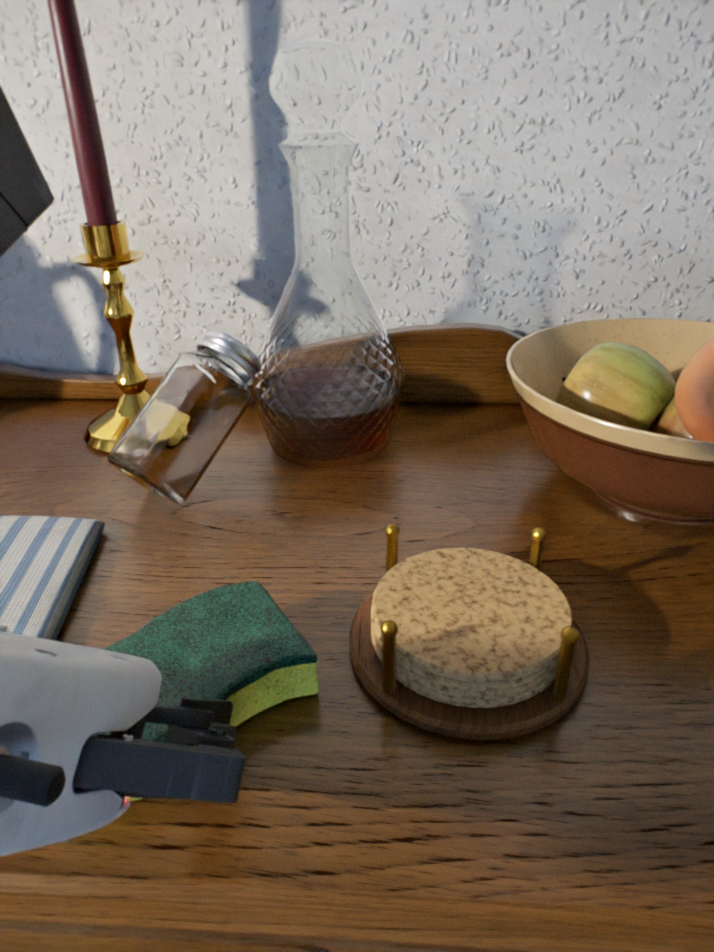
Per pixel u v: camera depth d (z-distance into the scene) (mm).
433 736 293
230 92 532
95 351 642
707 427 367
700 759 282
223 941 285
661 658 332
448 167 547
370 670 317
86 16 515
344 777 276
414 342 587
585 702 309
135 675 201
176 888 240
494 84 518
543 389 511
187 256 594
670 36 498
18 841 162
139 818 262
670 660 331
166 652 303
